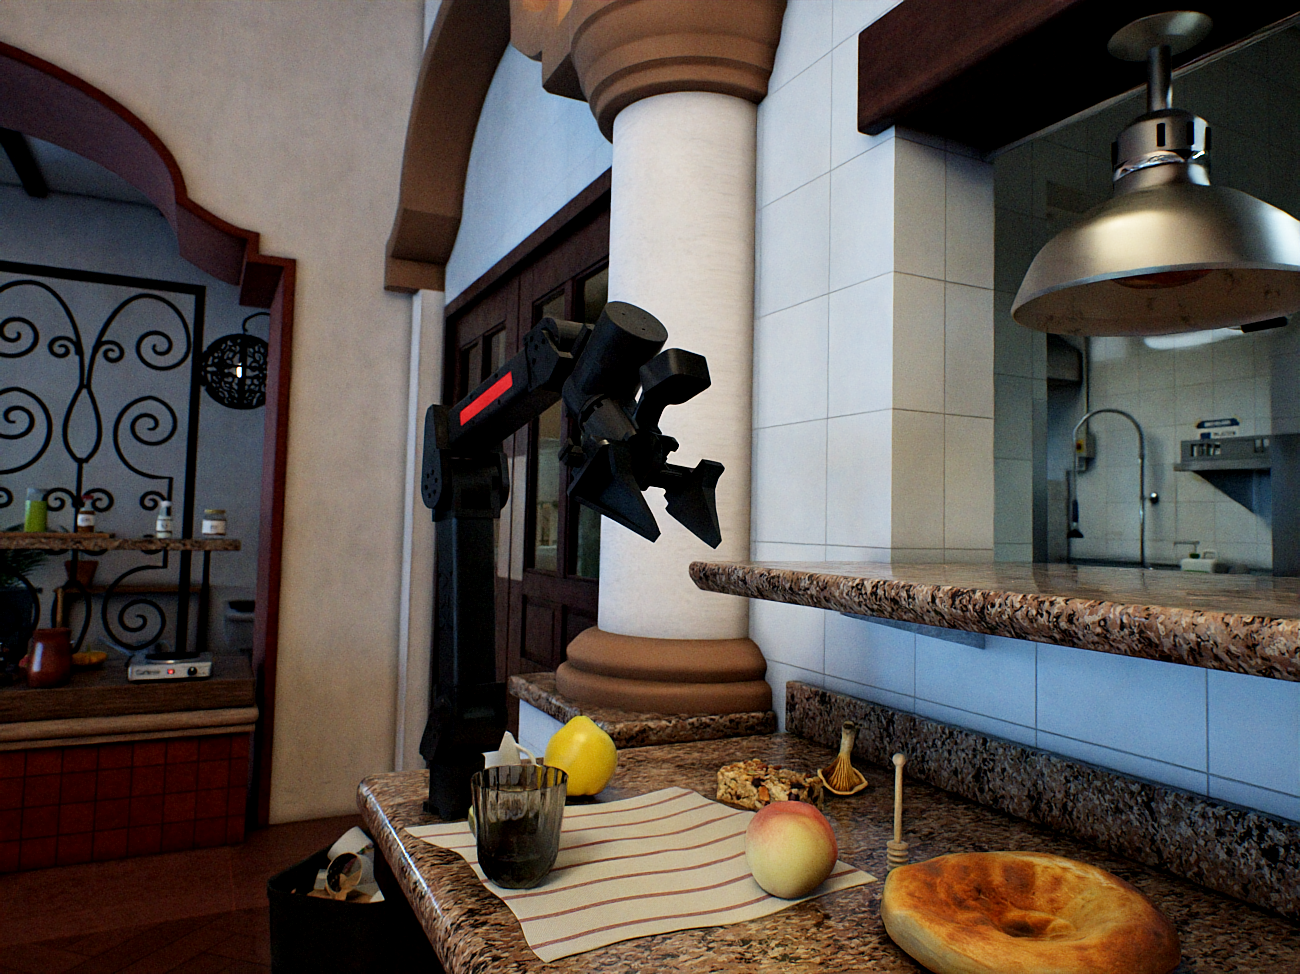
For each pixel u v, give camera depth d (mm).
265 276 3802
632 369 786
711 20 1545
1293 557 2751
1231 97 2604
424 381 3762
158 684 3244
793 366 1512
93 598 5870
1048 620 680
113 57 3437
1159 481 4741
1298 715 797
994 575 979
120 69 3446
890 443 1289
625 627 1586
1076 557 5113
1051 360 5061
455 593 993
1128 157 1031
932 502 1316
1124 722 945
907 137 1324
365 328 3818
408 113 3939
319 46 3782
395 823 973
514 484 2891
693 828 970
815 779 1041
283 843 3365
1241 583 933
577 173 2468
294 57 3734
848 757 1125
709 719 1443
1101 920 674
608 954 684
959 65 1159
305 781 3636
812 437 1455
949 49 1177
